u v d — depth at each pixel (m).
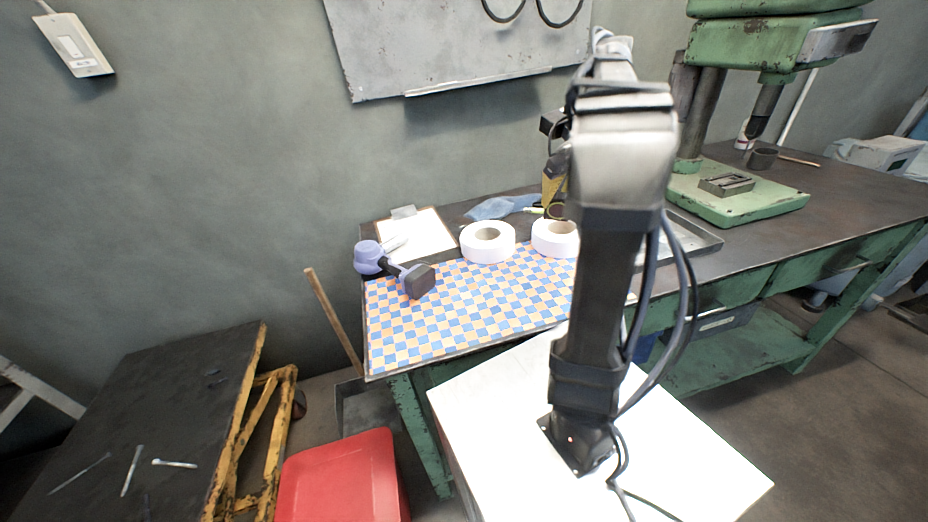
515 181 1.322
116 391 1.084
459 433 0.507
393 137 1.102
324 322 1.484
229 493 0.981
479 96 1.099
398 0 0.886
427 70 0.999
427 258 0.960
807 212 0.922
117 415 1.009
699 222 0.944
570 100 0.330
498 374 0.582
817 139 1.633
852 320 1.571
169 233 1.092
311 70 0.939
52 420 1.404
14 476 1.312
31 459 1.362
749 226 0.902
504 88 1.105
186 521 0.755
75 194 0.962
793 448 1.179
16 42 0.763
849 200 0.944
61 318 1.162
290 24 0.870
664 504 0.408
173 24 0.813
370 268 0.876
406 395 0.756
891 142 1.162
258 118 0.972
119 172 0.959
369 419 1.453
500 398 0.545
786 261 0.857
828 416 1.249
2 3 0.725
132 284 1.158
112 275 1.122
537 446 0.479
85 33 0.773
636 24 1.097
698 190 1.001
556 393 0.397
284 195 1.118
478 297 0.799
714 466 0.433
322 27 0.891
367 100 1.004
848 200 0.945
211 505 0.802
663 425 0.482
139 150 0.942
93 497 0.822
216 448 0.887
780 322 1.402
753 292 0.903
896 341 1.459
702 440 0.460
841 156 1.406
